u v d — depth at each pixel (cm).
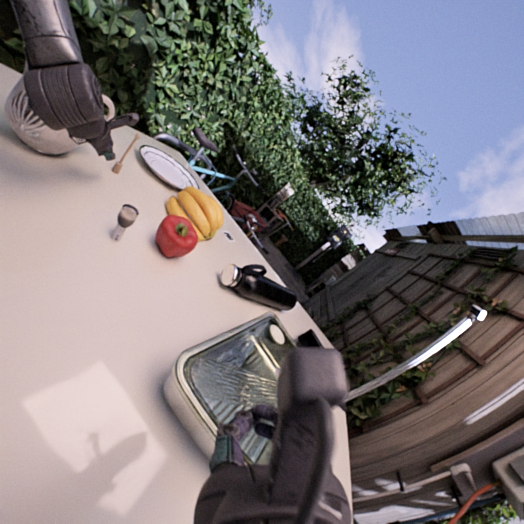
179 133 112.8
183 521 8.7
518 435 25.8
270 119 168.3
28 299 9.8
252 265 42.9
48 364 9.2
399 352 84.5
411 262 159.9
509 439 26.9
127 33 37.0
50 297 11.9
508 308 44.9
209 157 173.8
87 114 10.3
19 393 6.2
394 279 160.6
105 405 11.6
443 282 96.0
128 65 48.5
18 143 12.0
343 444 37.5
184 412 15.3
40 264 12.0
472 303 63.9
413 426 45.6
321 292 321.9
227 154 182.7
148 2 31.3
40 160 14.9
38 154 14.7
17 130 10.5
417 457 40.4
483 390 35.4
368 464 45.4
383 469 44.6
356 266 296.4
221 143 159.3
